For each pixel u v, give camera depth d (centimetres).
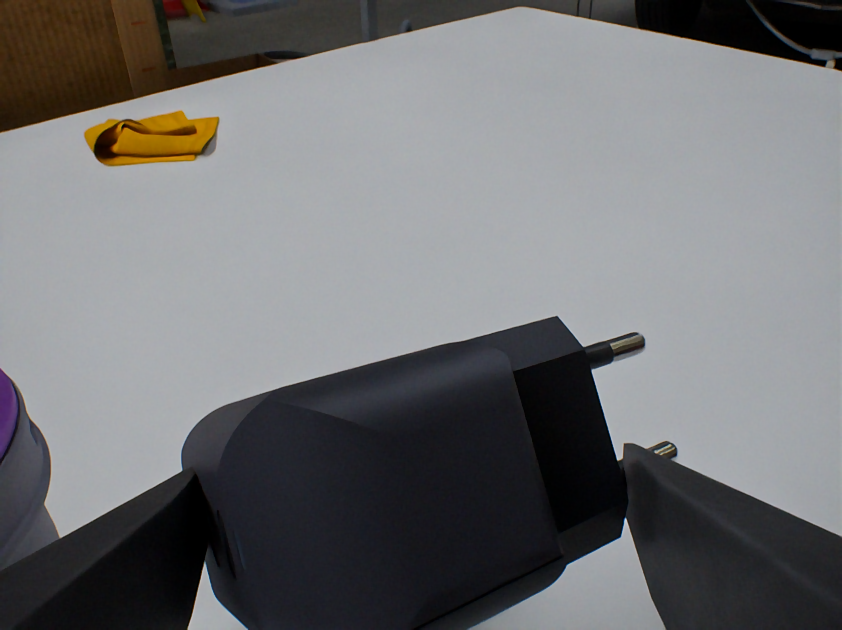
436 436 8.2
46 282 41.3
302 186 51.3
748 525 7.3
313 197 49.7
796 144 55.2
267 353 35.0
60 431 30.8
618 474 10.1
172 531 8.8
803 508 26.1
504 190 49.6
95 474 28.6
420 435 8.1
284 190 50.8
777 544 6.8
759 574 6.8
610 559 24.6
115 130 56.4
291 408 7.8
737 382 32.1
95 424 31.1
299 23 405.3
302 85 71.7
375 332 36.2
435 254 42.5
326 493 7.7
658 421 30.2
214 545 9.9
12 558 11.7
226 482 8.3
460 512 8.1
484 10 418.4
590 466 9.9
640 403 31.1
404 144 57.4
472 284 39.6
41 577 6.9
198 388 32.9
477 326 36.3
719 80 69.2
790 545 6.8
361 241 44.2
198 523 9.8
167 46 192.6
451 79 71.8
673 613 8.7
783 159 52.8
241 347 35.5
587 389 10.1
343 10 430.9
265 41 372.6
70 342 36.3
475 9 421.4
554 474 9.6
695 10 351.5
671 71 72.1
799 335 34.8
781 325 35.5
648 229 44.3
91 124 64.2
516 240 43.7
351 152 56.4
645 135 57.5
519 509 8.5
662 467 9.2
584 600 23.3
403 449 7.9
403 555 7.7
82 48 69.7
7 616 6.2
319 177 52.5
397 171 52.9
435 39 85.6
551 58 77.2
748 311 36.6
